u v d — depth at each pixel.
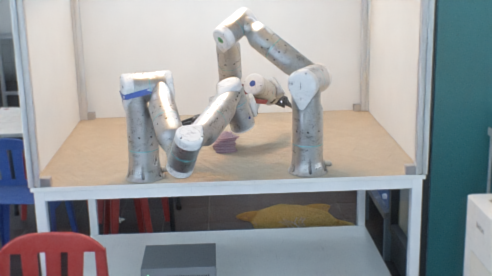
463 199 3.432
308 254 3.771
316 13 3.876
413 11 3.010
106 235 4.081
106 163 3.155
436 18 3.220
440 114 3.326
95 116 3.958
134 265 3.695
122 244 3.955
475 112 3.328
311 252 3.794
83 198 2.892
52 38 3.339
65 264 4.276
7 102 8.706
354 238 3.956
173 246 3.470
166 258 3.341
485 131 3.352
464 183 3.412
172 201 4.420
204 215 4.982
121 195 2.894
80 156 3.268
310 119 2.863
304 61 2.930
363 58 3.904
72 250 2.570
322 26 3.894
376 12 3.703
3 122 4.521
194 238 4.010
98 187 2.872
